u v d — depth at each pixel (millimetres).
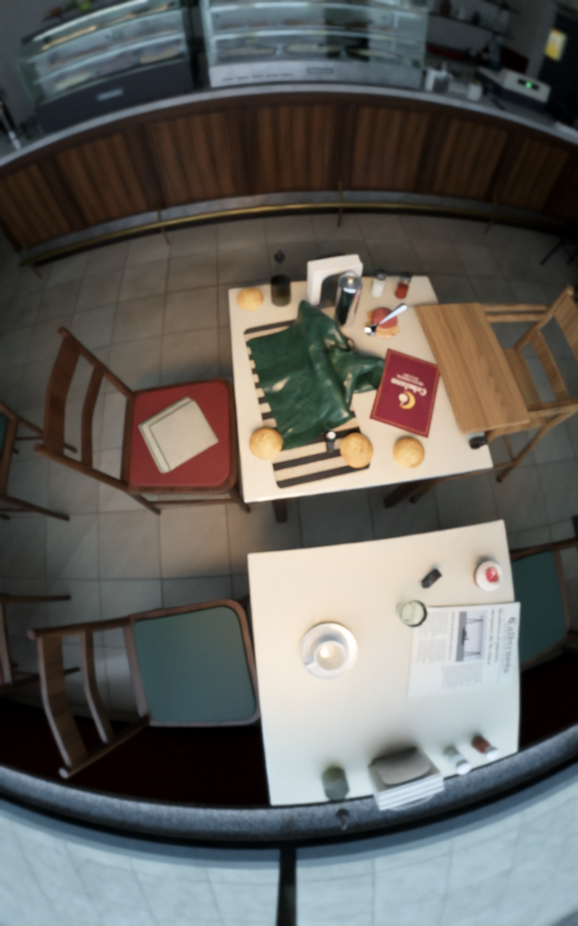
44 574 1496
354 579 756
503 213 1965
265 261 2003
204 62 1935
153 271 2026
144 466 1149
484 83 1316
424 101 1268
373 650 706
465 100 1216
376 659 699
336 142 1574
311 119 1434
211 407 1203
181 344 1839
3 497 1155
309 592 751
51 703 606
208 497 1589
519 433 1624
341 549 777
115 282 2019
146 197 1810
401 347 926
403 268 1964
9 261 2219
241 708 913
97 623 859
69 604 1452
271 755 637
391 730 643
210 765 927
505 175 1658
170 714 907
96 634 1410
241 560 1502
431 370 899
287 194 1917
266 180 1813
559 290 1928
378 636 715
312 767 624
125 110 1217
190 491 1132
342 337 884
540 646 908
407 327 946
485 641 687
